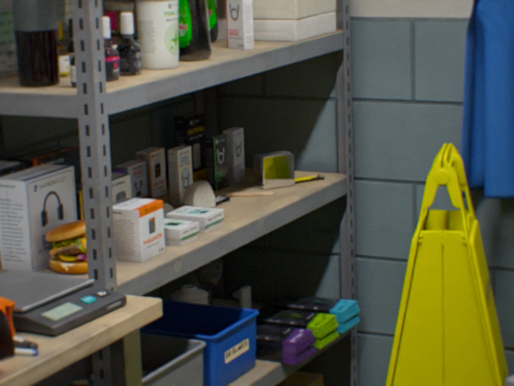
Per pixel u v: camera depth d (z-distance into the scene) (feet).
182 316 11.218
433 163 10.626
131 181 11.051
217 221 10.281
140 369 8.279
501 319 11.745
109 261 8.810
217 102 12.535
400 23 11.637
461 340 10.312
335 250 12.301
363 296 12.267
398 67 11.718
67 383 10.059
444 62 11.532
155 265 9.352
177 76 9.401
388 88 11.793
